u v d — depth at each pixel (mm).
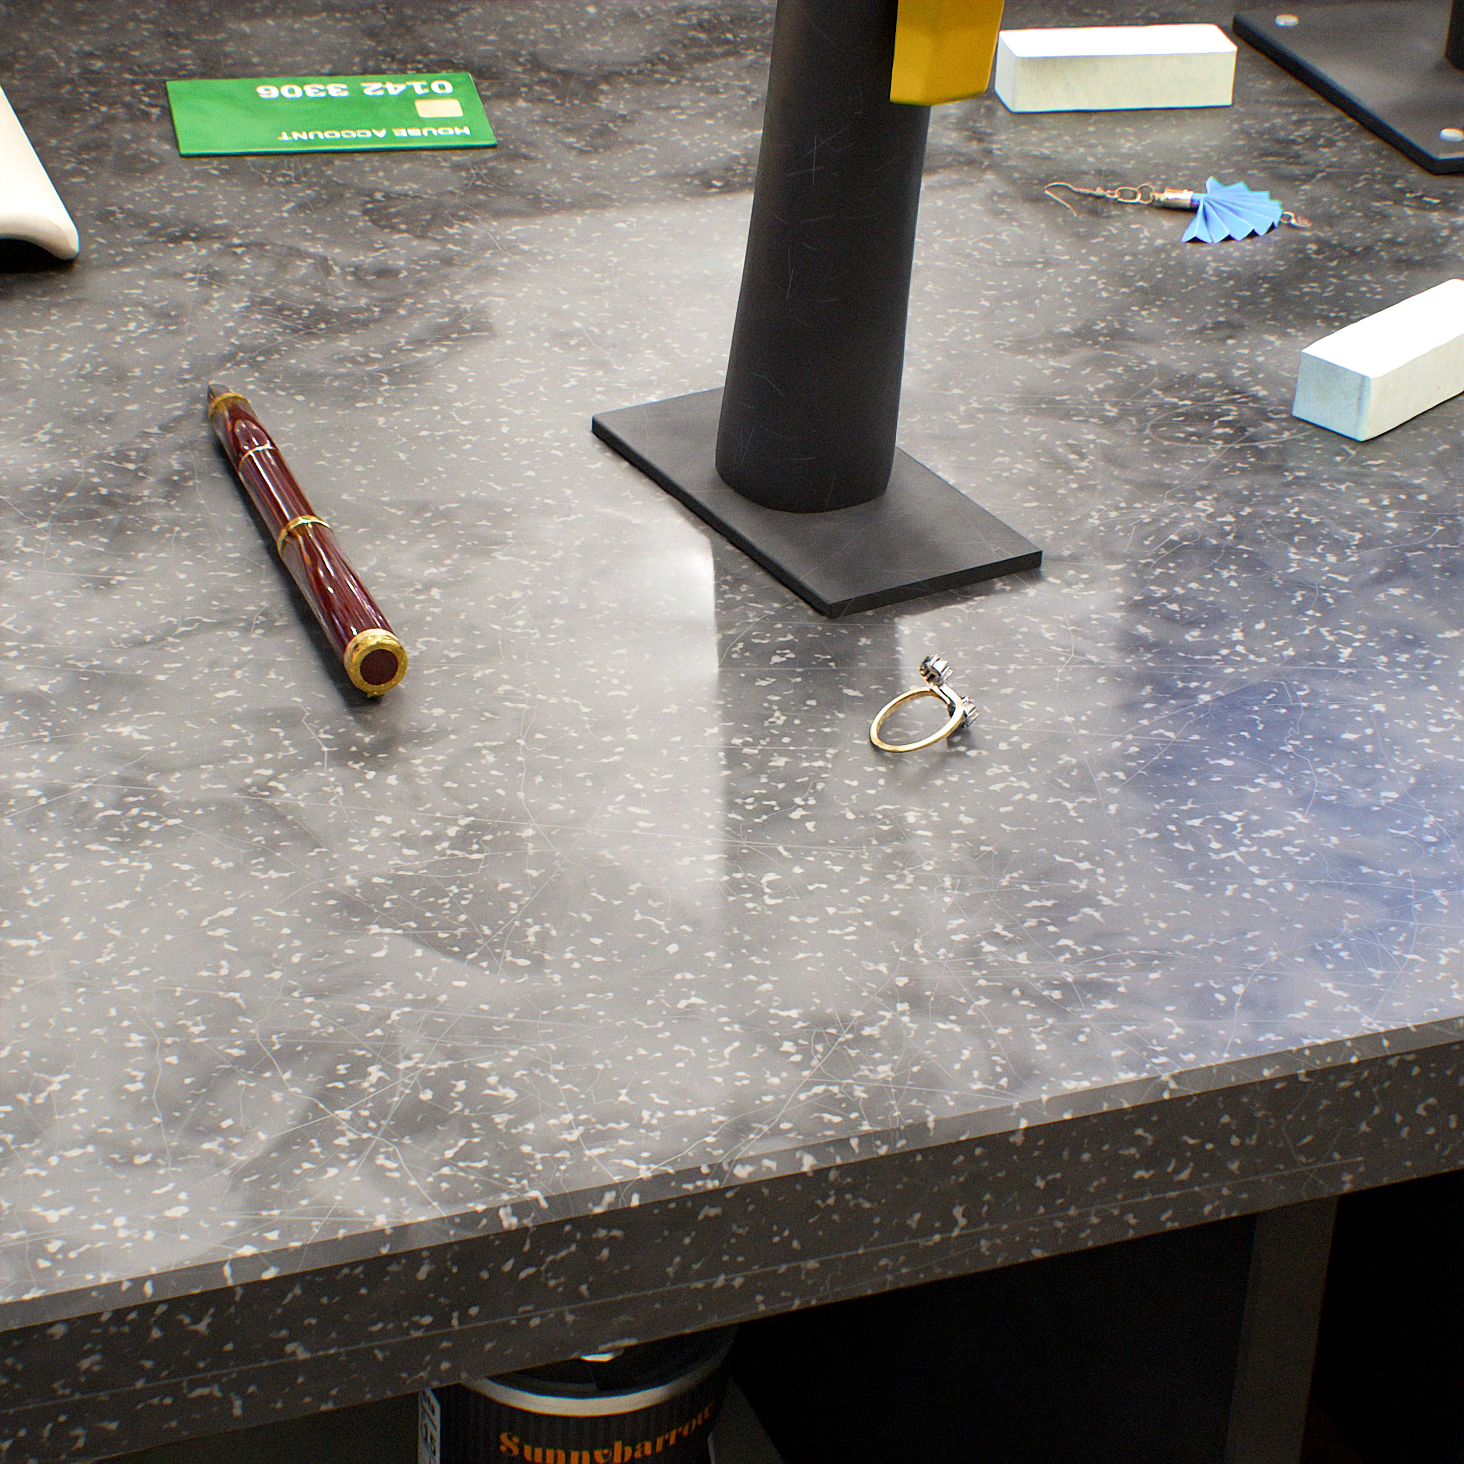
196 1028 673
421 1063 667
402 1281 629
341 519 846
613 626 808
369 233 986
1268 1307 747
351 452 875
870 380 836
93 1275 612
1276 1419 763
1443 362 918
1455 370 924
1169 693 794
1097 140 1067
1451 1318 789
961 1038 681
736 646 803
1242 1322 749
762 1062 672
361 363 917
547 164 1033
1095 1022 687
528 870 723
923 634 811
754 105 1079
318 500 853
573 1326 647
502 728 769
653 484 868
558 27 1128
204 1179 635
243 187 1010
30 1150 640
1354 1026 690
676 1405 871
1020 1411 861
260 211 996
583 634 805
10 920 700
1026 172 1044
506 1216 632
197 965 690
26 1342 606
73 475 858
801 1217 654
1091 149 1061
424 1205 632
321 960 693
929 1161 659
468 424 891
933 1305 901
